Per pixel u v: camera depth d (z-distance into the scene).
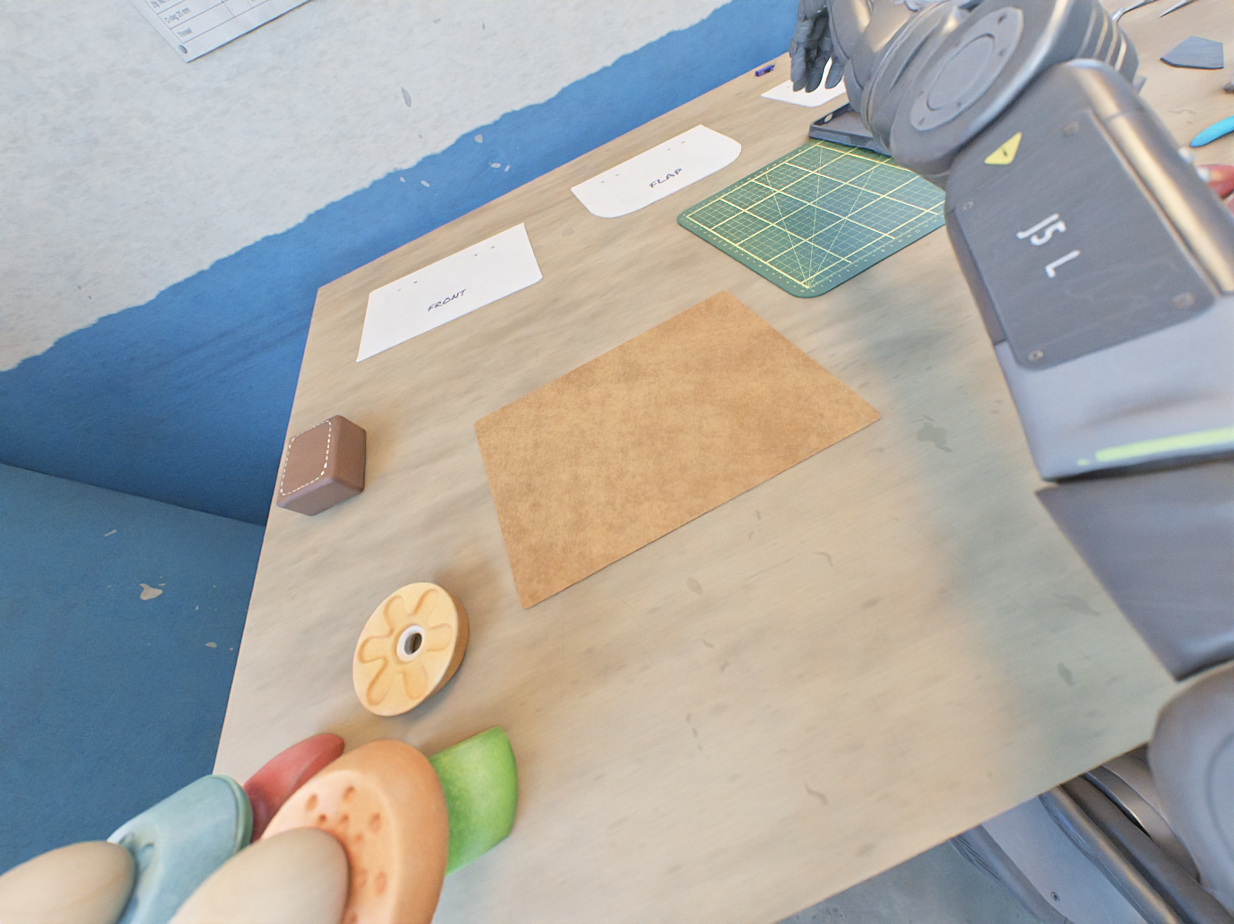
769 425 0.253
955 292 0.272
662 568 0.224
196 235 0.538
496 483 0.291
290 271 0.616
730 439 0.256
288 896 0.100
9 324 0.536
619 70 0.577
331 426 0.333
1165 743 0.093
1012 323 0.140
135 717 0.683
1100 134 0.123
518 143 0.600
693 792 0.168
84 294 0.541
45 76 0.396
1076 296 0.124
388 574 0.275
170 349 0.637
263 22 0.419
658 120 0.599
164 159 0.471
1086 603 0.166
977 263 0.153
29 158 0.432
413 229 0.637
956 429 0.220
